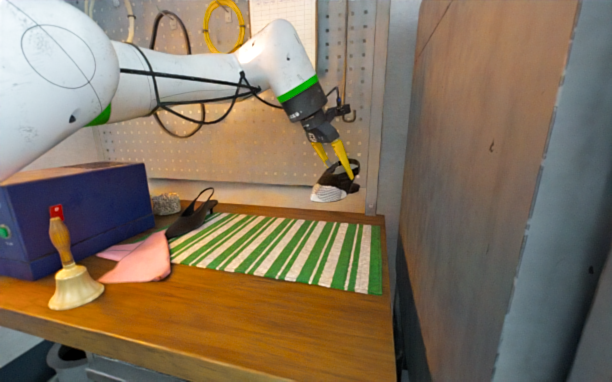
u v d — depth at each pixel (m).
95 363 0.510
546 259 0.166
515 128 0.185
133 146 1.135
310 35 0.805
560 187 0.154
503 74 0.209
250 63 0.556
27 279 0.557
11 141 0.186
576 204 0.154
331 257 0.635
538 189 0.158
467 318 0.250
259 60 0.543
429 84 0.523
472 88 0.277
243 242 0.722
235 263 0.613
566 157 0.150
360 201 1.011
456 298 0.285
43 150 0.215
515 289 0.176
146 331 0.418
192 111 1.016
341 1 0.856
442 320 0.331
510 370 0.191
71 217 0.616
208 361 0.366
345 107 0.636
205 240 0.738
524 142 0.173
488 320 0.207
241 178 1.034
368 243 0.710
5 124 0.179
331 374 0.342
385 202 0.986
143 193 0.805
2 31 0.175
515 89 0.189
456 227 0.300
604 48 0.134
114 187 0.714
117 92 0.381
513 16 0.199
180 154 1.081
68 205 0.609
